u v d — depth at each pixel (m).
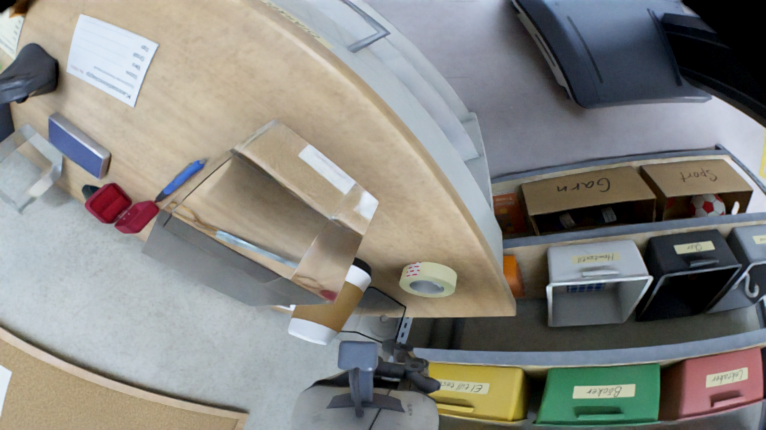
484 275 0.245
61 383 0.250
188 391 0.439
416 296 0.336
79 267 0.326
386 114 0.123
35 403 0.194
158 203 0.267
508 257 0.761
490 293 0.277
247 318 0.574
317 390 0.156
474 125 0.671
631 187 0.555
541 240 0.687
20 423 0.148
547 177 0.830
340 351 0.123
